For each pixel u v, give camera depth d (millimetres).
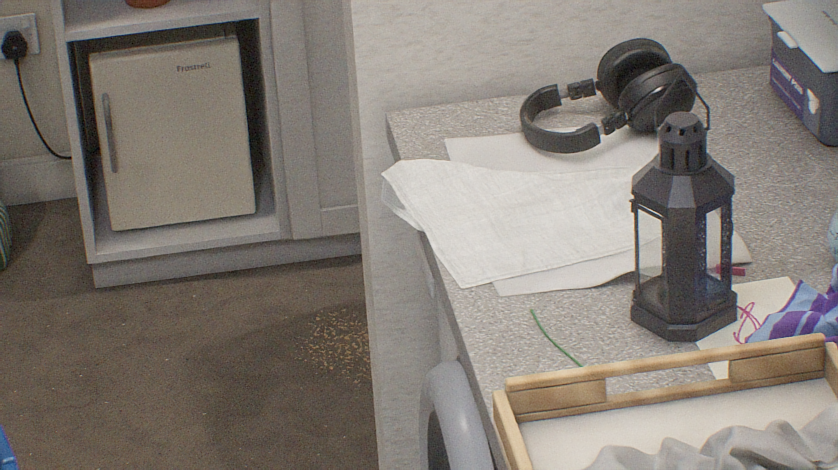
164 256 4010
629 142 2452
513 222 2293
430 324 2732
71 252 4143
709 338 2088
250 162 3971
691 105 2435
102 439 3588
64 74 3771
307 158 3904
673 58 2605
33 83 4222
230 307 3933
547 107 2510
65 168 4305
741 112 2502
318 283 3989
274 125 3883
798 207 2301
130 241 3987
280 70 3812
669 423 1919
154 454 3543
